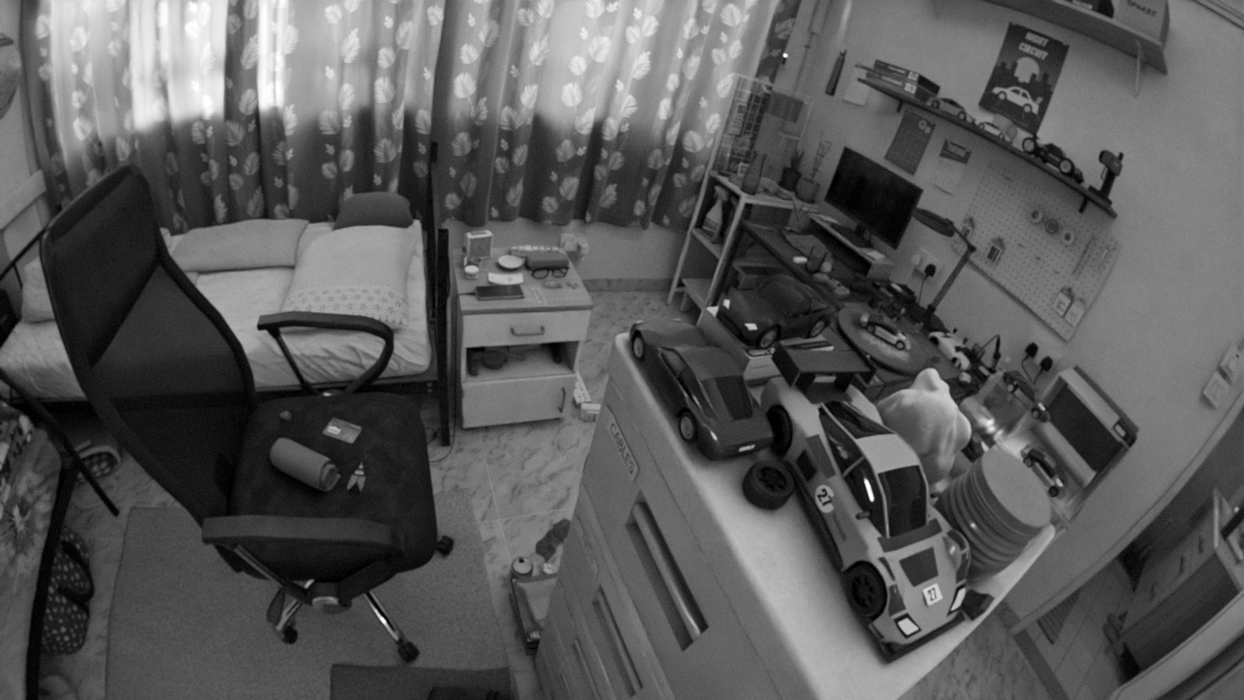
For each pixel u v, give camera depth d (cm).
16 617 32.6
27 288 82.5
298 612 104.6
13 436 53.6
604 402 52.3
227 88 130.7
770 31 205.8
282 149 161.8
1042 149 120.5
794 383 41.1
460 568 132.5
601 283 276.7
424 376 149.0
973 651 129.9
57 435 72.4
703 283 272.9
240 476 82.6
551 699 98.5
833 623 27.2
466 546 138.9
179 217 156.9
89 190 41.2
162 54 110.1
